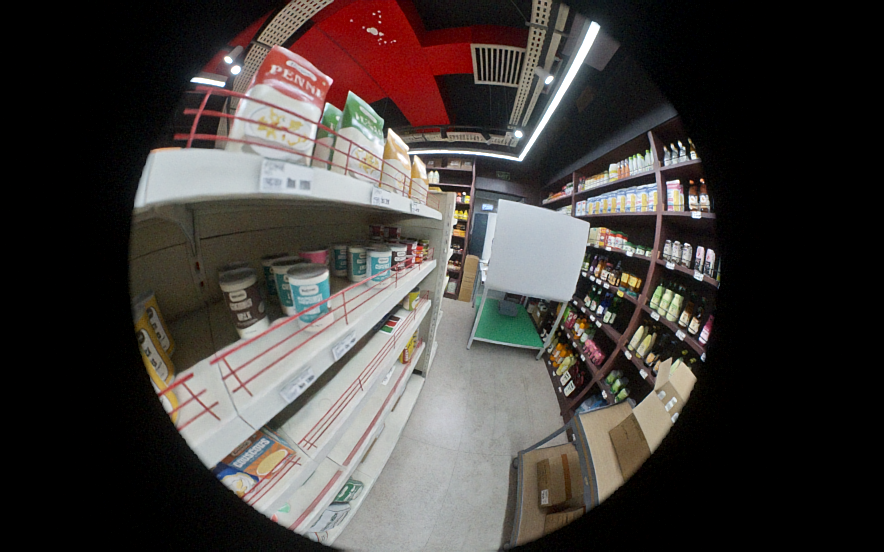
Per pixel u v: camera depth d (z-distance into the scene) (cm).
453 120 178.7
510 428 68.8
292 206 36.9
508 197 513.7
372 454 45.2
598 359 60.8
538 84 48.1
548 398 86.6
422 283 100.3
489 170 254.3
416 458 52.0
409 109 137.3
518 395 99.1
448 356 155.6
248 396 6.6
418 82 89.1
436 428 76.2
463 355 157.6
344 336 23.4
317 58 37.0
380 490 26.0
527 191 240.2
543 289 124.0
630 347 33.8
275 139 9.1
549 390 95.2
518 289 133.5
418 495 25.3
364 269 45.4
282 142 10.1
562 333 154.8
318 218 48.7
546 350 140.4
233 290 11.9
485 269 191.1
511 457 44.5
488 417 82.7
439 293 93.0
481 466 43.1
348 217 64.1
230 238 19.9
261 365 11.5
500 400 97.5
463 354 159.1
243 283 13.5
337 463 21.3
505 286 136.9
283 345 16.6
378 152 27.1
